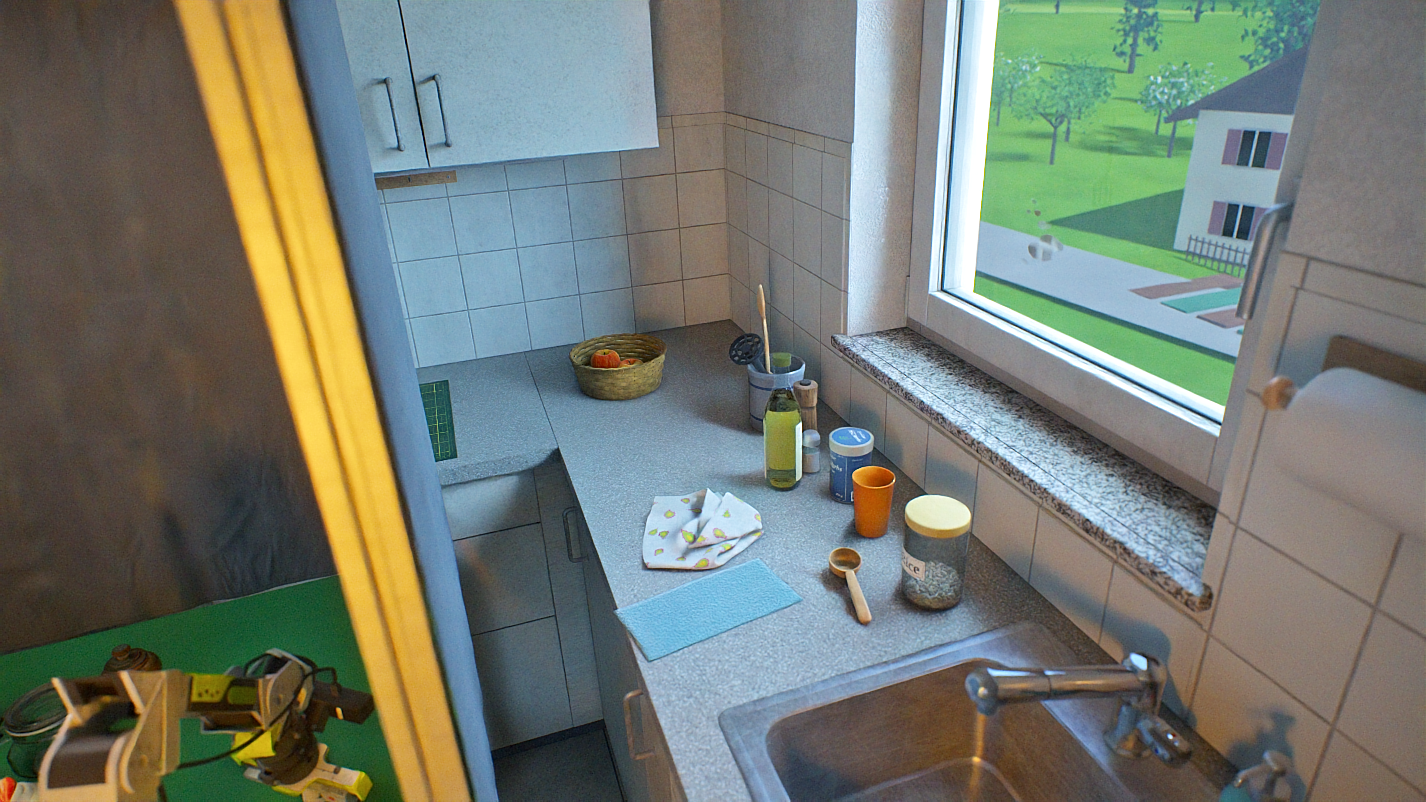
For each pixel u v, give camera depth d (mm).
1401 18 681
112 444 1376
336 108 550
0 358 1276
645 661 1168
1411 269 706
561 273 2255
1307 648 851
